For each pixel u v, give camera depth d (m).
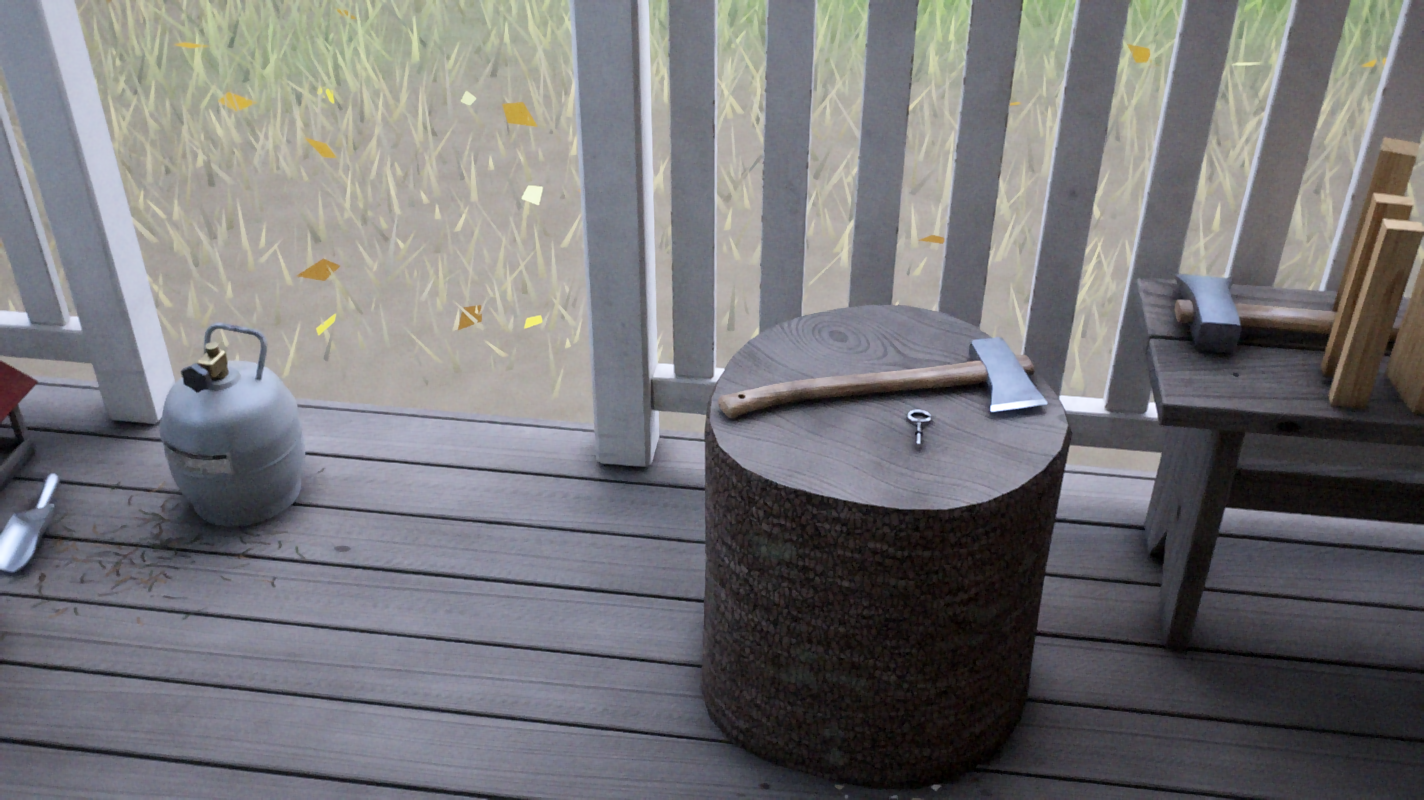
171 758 1.781
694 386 2.172
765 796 1.731
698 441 2.317
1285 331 1.792
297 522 2.148
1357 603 2.015
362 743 1.797
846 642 1.618
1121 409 2.103
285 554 2.088
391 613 1.988
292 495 2.178
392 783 1.749
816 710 1.693
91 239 2.141
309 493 2.205
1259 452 2.100
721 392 1.669
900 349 1.744
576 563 2.074
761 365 1.715
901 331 1.778
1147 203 1.908
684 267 2.065
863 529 1.516
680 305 2.104
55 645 1.936
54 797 1.729
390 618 1.980
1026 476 1.541
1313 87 1.786
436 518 2.166
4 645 1.936
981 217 1.953
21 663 1.911
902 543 1.516
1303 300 1.879
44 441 2.313
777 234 2.013
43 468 2.255
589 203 1.987
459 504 2.185
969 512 1.502
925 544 1.516
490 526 2.142
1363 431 1.670
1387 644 1.944
